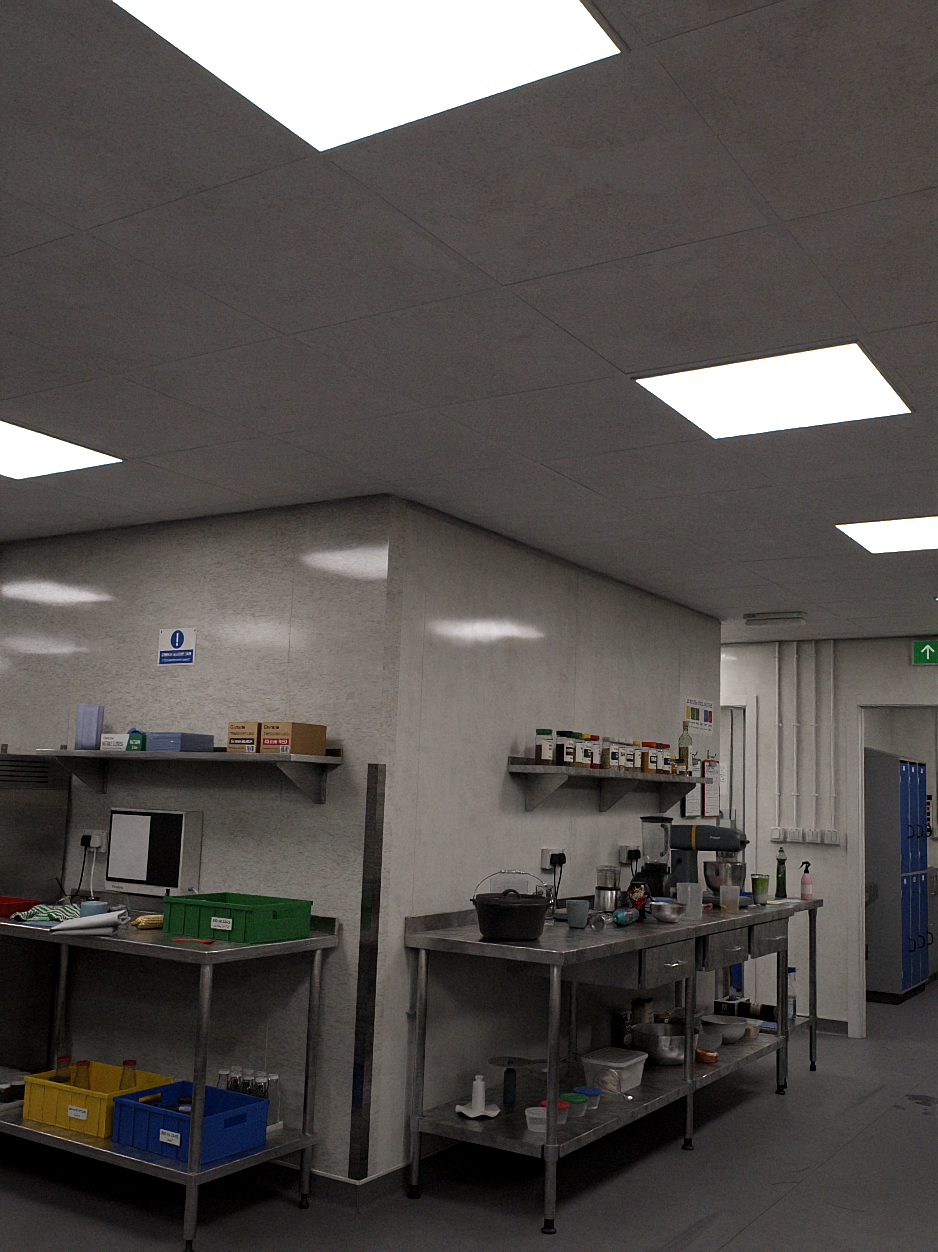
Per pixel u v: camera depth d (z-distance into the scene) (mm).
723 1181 4471
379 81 1793
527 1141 3960
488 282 2498
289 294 2599
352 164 2047
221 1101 4047
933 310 2561
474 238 2305
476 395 3217
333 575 4424
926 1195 4394
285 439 3692
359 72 1772
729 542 4935
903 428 3366
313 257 2412
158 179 2122
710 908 5616
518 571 5086
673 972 4698
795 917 7613
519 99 1837
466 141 1961
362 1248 3694
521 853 5010
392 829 4254
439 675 4546
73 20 1685
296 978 4268
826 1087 6014
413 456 3829
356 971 4132
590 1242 3812
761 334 2728
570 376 3045
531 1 1599
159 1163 3689
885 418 3285
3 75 1823
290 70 1773
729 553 5154
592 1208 4127
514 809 4976
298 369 3066
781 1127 5243
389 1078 4179
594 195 2123
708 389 3086
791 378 2984
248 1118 3864
